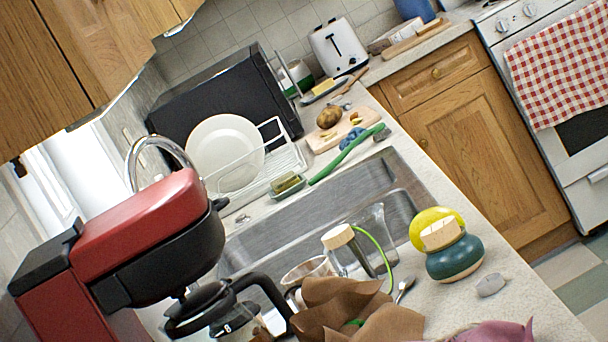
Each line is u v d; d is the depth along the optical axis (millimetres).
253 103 3692
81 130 2927
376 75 4236
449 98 4301
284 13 4819
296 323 1674
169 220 1510
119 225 1511
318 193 2895
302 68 4677
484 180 4356
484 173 4352
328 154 3240
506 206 4376
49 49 1229
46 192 2492
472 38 4268
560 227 4463
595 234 4410
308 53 4849
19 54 1228
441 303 1725
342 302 1692
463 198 2166
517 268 1691
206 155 3193
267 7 4812
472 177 4353
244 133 3204
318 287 1735
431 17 4676
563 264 4322
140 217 1508
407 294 1841
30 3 1220
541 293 1558
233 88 3682
